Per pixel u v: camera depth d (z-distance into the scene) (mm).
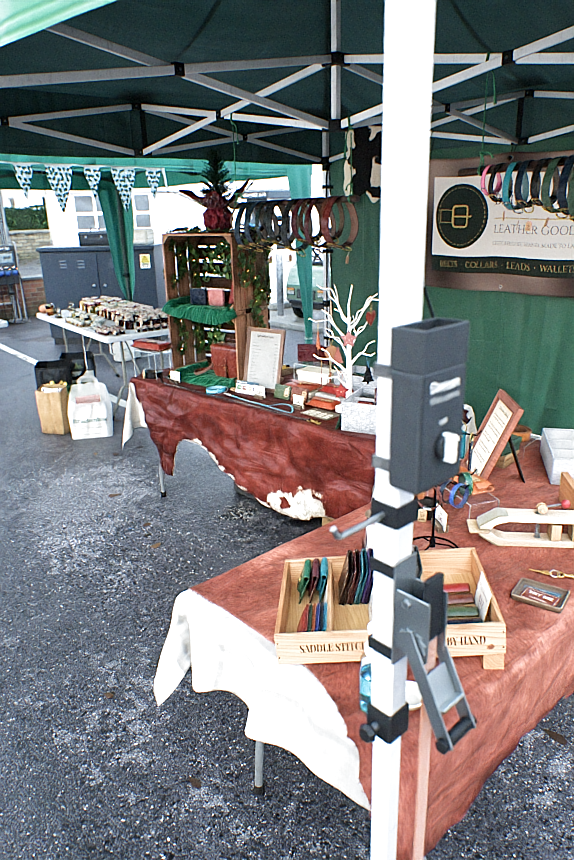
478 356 4027
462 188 3771
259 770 1894
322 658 1346
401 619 804
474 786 1294
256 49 3295
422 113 640
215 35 3067
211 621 1523
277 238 2936
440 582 778
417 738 1160
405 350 671
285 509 3095
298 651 1345
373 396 2868
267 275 3496
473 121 3157
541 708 1463
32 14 1083
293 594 1594
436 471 722
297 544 1836
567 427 3713
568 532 1809
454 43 3133
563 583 1623
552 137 3407
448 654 820
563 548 1787
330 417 2939
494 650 1310
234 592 1620
